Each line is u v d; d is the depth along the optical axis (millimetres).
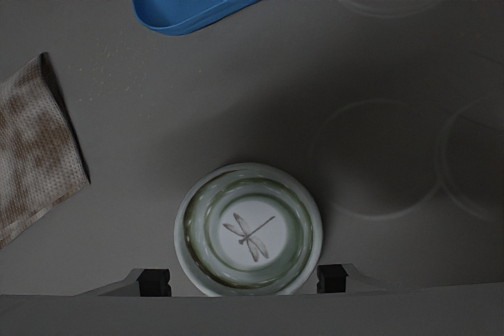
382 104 235
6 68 415
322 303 104
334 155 242
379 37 243
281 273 231
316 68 257
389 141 229
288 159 254
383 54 240
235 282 241
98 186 320
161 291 147
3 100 358
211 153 279
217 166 275
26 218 344
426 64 227
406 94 230
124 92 327
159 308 104
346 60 250
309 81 258
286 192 237
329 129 246
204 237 257
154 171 298
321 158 245
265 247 241
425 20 232
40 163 346
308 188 245
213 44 297
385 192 225
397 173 224
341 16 256
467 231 202
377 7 247
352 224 230
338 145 242
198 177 280
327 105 250
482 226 200
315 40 261
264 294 225
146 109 313
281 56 270
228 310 102
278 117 262
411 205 217
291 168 252
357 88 243
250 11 288
